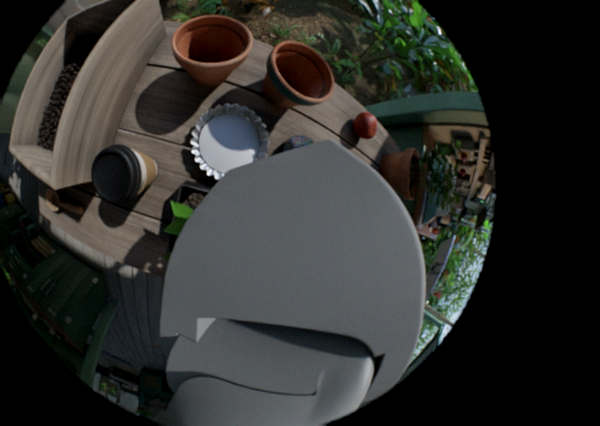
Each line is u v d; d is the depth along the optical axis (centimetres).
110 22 10.0
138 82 19.9
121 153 12.3
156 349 118.6
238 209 5.3
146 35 13.9
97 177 12.1
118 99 17.0
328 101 27.6
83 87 8.9
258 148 25.9
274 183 5.5
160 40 18.4
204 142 24.1
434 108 20.3
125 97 18.6
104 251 22.4
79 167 13.1
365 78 140.9
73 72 12.8
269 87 20.5
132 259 24.0
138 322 107.4
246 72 23.6
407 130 40.9
